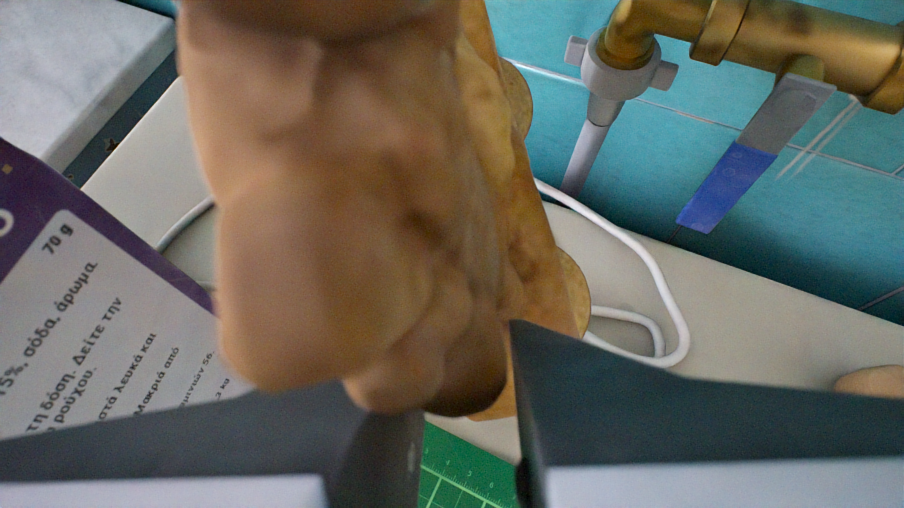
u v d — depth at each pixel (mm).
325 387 59
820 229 348
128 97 421
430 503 263
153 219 347
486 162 82
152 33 426
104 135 417
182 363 201
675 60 285
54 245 134
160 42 430
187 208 350
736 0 200
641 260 321
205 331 210
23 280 129
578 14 286
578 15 287
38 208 127
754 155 222
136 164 367
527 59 329
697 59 217
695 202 264
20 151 120
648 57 237
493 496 264
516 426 281
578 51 254
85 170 412
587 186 415
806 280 400
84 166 410
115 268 156
